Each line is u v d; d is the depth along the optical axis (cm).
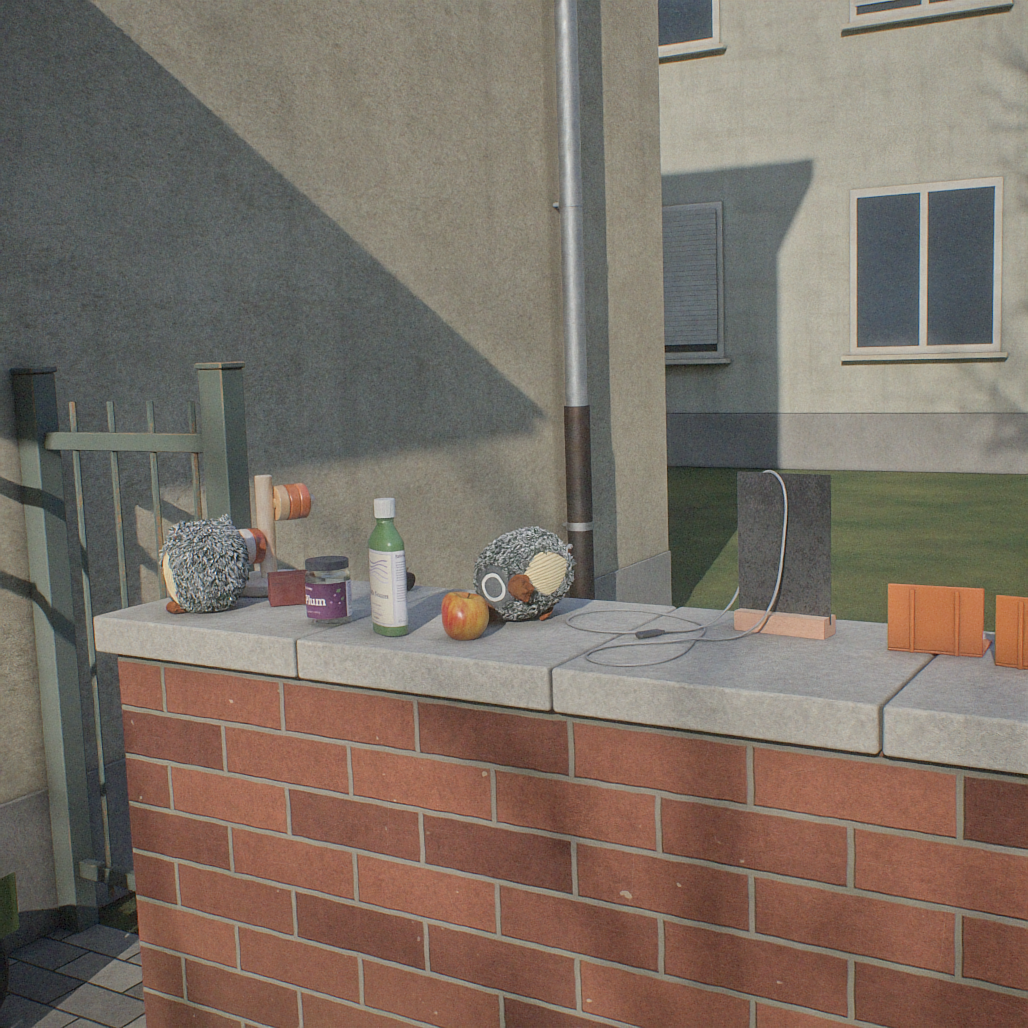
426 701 184.5
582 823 173.8
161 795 215.0
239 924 209.6
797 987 160.9
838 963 157.7
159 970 221.0
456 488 417.0
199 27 312.9
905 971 153.6
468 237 417.5
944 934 150.6
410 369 392.9
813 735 152.4
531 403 456.0
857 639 179.3
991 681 156.0
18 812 275.0
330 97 355.9
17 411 270.4
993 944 147.8
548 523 469.8
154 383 304.9
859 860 154.7
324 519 360.5
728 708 157.5
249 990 210.4
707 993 167.5
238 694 203.1
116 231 293.4
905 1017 154.3
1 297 268.0
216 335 321.8
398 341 387.1
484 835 182.4
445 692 178.8
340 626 199.2
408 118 387.2
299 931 203.0
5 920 237.2
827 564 180.1
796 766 157.2
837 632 183.9
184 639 203.3
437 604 213.2
